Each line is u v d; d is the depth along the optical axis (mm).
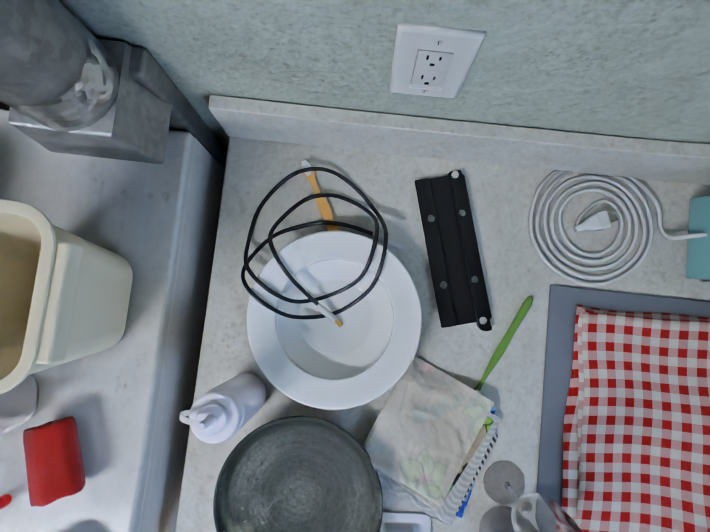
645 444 669
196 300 752
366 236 709
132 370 627
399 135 643
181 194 652
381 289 681
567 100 545
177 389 712
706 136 605
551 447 674
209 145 748
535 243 701
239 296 701
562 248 700
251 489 646
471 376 689
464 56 469
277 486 651
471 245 696
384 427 664
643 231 703
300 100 619
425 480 663
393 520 667
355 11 427
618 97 527
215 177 782
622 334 681
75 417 622
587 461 665
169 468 714
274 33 475
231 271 705
